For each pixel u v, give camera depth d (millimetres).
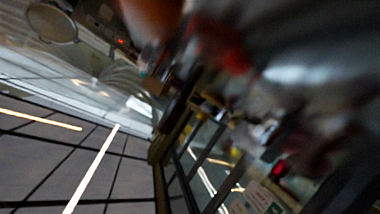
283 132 250
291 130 250
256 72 141
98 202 1440
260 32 89
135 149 2947
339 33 63
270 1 67
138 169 2411
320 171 137
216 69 202
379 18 50
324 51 75
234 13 87
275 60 106
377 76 71
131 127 3574
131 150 2815
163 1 71
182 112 289
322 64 84
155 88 806
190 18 120
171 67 243
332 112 128
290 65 102
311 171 140
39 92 2337
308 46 78
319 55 79
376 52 61
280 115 229
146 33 239
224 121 532
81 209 1334
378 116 98
